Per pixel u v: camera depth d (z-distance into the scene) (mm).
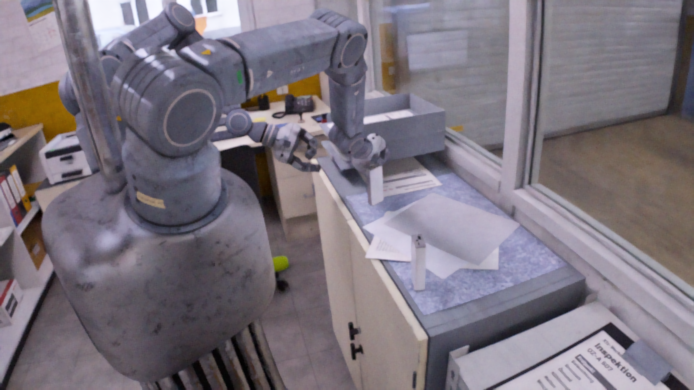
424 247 759
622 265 685
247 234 645
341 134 948
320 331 1938
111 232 528
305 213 2587
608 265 706
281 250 2589
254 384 806
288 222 2616
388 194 1179
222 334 655
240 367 760
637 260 672
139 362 555
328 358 1782
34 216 2530
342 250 1232
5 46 2297
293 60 592
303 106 2687
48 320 2094
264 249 692
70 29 505
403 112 1427
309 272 2364
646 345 590
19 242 2080
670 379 537
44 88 2494
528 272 811
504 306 737
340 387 1631
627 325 687
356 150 971
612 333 655
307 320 2014
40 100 2517
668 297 589
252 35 564
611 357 608
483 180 1120
